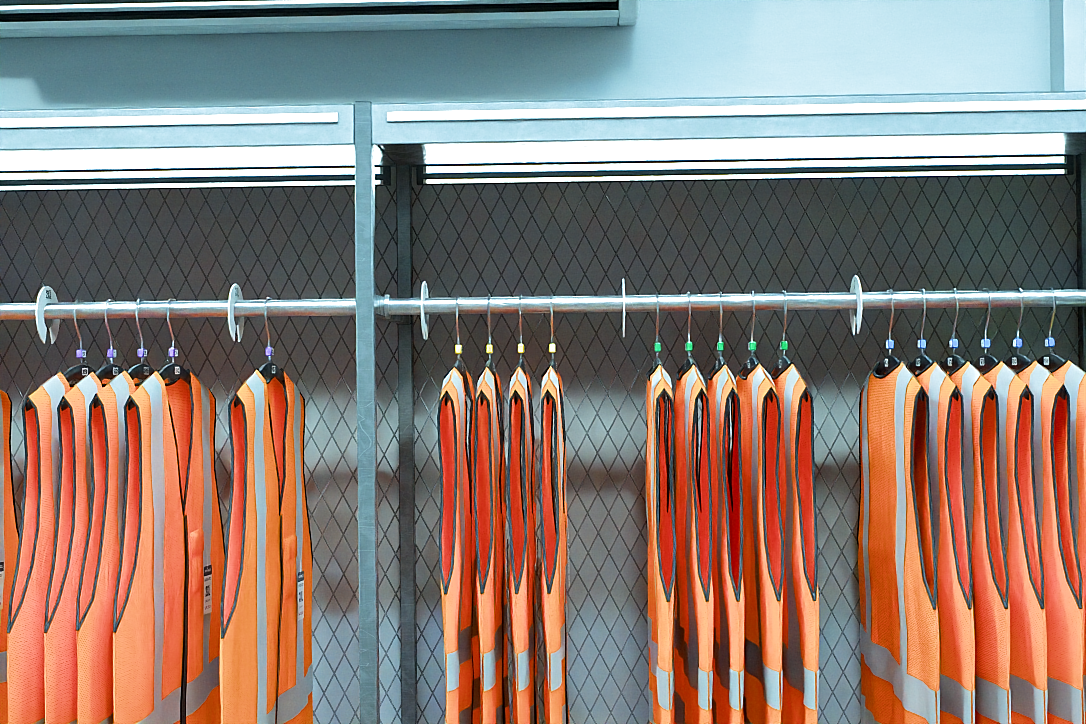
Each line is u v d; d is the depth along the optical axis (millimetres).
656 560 1894
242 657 1891
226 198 2412
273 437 2173
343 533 2399
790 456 1927
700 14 2486
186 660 2108
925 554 1910
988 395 1875
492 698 1878
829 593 2400
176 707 2085
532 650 2066
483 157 2314
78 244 2449
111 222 2448
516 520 2164
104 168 2389
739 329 2409
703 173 2372
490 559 1873
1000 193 2396
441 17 2383
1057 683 1869
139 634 1899
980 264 2396
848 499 2400
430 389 2426
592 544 2384
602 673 2412
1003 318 2365
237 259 2410
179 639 2088
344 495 2429
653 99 1949
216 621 2297
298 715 2214
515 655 1854
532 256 2393
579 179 2375
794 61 2480
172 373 2084
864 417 2185
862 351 2402
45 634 1843
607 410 2415
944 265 2398
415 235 2429
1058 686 1867
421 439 2398
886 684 2101
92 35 2516
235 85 2513
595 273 2418
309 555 2317
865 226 2403
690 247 2413
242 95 2513
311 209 2436
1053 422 1874
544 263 2421
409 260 2384
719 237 2412
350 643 2398
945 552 1894
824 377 2375
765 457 2042
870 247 2374
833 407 2402
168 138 1969
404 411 2382
